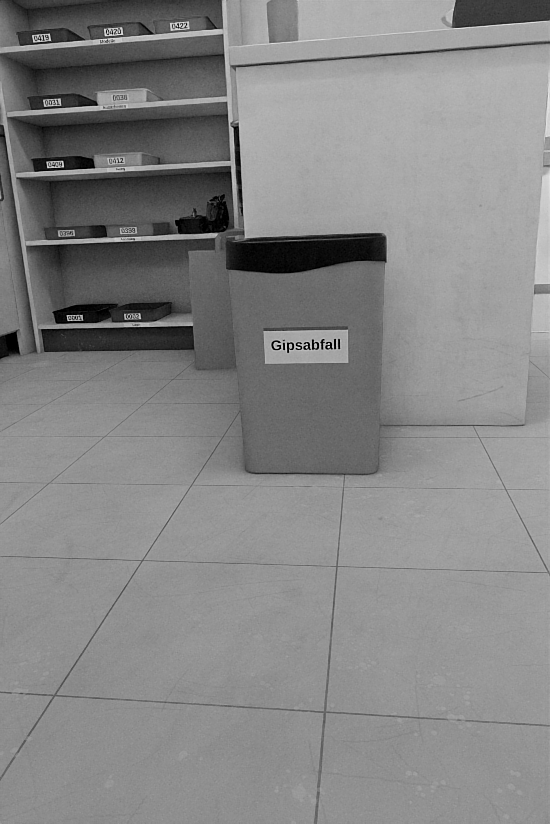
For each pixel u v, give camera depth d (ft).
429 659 2.479
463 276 4.867
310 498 3.959
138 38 7.750
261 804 1.893
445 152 4.641
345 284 3.911
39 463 4.756
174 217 9.211
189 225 8.583
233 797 1.920
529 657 2.466
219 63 8.562
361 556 3.255
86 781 1.997
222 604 2.895
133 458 4.776
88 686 2.412
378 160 4.715
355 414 4.158
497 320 4.926
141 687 2.395
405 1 8.121
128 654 2.583
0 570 3.270
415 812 1.846
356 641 2.603
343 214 4.853
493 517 3.610
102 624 2.787
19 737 2.183
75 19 8.639
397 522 3.600
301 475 4.322
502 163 4.613
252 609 2.848
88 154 9.118
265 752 2.077
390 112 4.614
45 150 9.180
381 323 4.024
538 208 4.666
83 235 8.577
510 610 2.762
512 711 2.204
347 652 2.539
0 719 2.267
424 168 4.690
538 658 2.459
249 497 4.011
